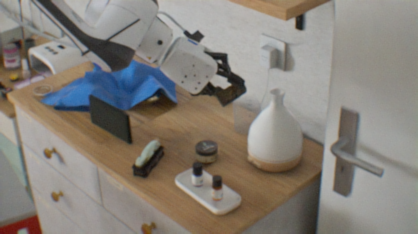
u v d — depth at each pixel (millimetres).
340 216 1408
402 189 1249
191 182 1495
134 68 1900
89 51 1205
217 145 1577
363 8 1184
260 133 1503
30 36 2668
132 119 1759
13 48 2231
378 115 1238
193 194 1439
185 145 1643
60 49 2197
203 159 1561
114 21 1219
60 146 1763
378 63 1199
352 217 1380
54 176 1875
